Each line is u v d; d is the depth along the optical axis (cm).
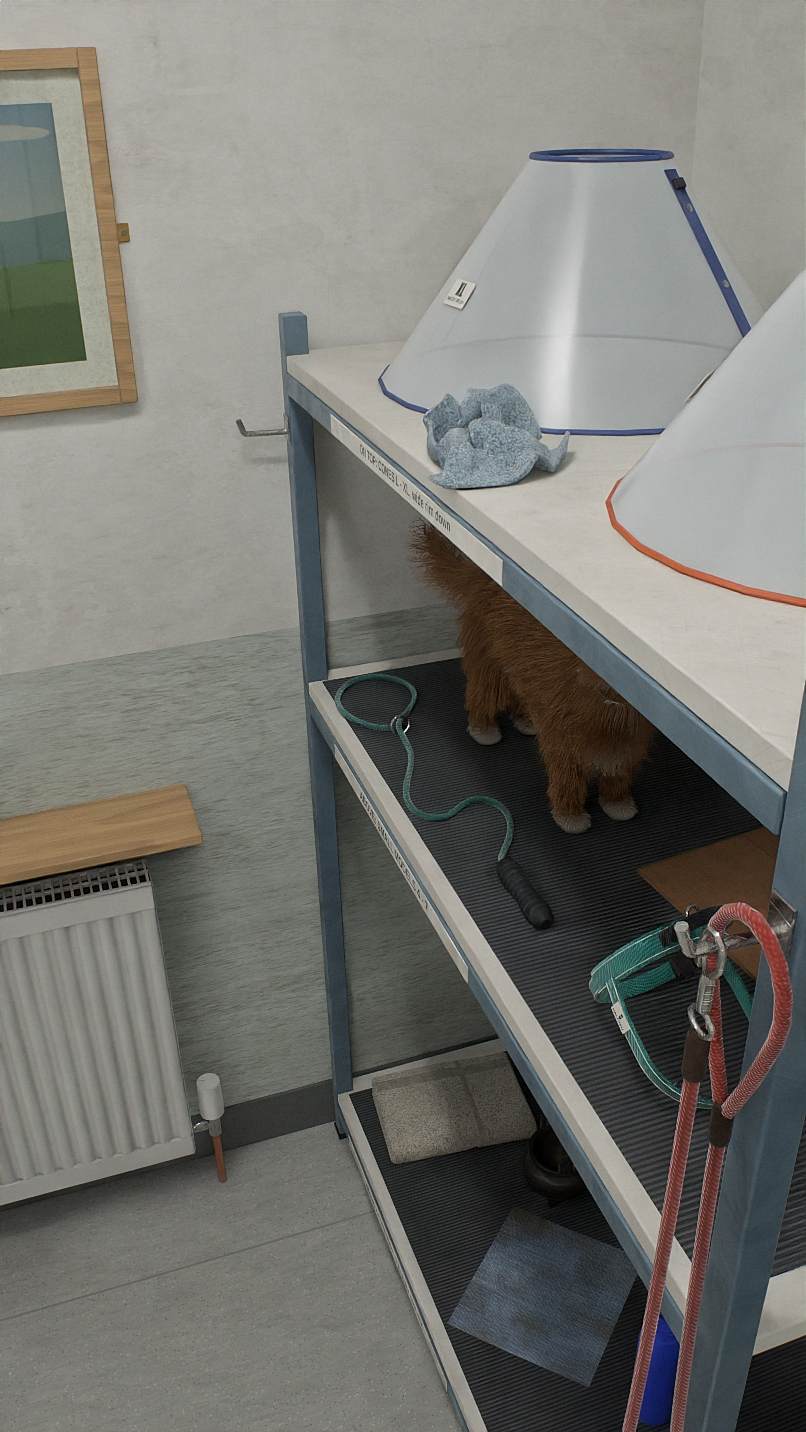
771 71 144.8
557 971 118.5
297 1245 203.1
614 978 104.7
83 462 155.8
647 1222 92.6
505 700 149.3
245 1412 177.0
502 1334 174.4
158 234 146.0
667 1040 109.7
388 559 177.2
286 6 138.9
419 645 185.8
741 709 66.9
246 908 197.9
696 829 139.9
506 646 144.5
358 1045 221.1
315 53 142.4
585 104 155.9
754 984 116.1
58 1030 183.2
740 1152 74.6
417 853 137.4
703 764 70.3
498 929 124.5
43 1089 187.7
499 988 117.0
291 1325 189.7
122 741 176.3
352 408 128.7
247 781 186.7
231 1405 178.0
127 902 176.5
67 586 162.7
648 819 142.0
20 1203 210.6
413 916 211.0
